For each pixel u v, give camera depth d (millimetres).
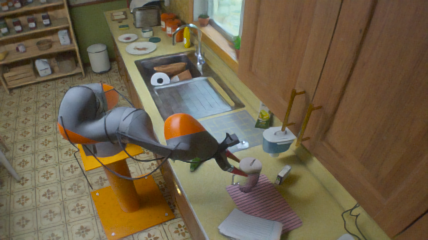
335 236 1104
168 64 2312
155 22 2727
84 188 2262
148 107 1753
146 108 1744
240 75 1109
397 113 521
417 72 457
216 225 1148
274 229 1094
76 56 3495
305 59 737
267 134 1301
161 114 1698
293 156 1469
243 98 1855
